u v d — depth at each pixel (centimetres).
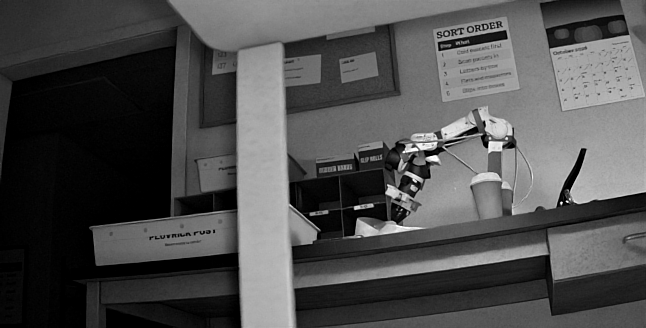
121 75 472.1
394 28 275.3
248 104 70.4
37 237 506.4
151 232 175.7
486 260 158.5
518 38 263.7
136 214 644.9
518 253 157.8
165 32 297.2
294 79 273.0
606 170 237.2
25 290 488.1
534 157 244.1
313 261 166.1
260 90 70.8
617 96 246.7
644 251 150.9
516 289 220.0
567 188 170.8
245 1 65.9
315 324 227.1
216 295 166.7
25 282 490.5
